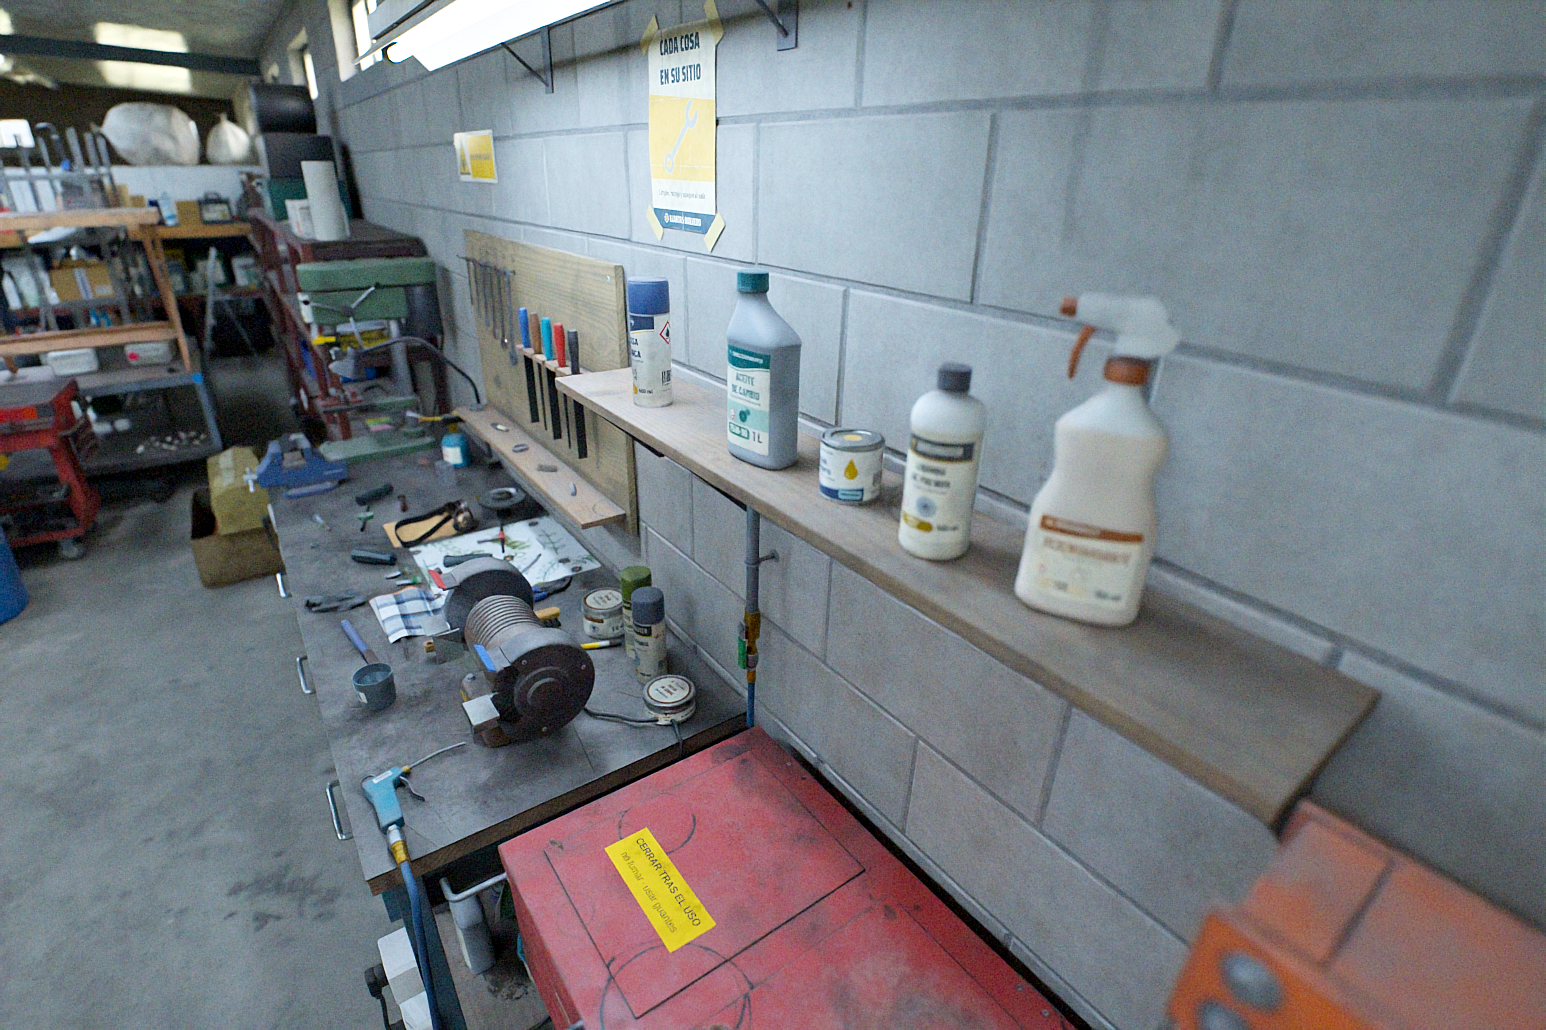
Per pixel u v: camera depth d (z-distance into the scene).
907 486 0.732
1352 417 0.541
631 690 1.476
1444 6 0.444
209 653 2.963
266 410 5.921
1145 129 0.612
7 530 3.571
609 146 1.385
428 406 3.397
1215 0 0.546
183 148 7.211
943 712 0.997
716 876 1.044
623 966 0.918
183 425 4.666
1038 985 0.968
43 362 6.399
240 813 2.231
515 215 1.884
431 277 2.510
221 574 3.404
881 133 0.846
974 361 0.817
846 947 0.950
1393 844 0.582
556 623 1.685
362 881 2.036
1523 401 0.460
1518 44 0.421
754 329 0.893
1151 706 0.541
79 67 7.750
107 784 2.308
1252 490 0.612
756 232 1.087
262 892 1.987
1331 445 0.557
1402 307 0.501
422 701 1.425
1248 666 0.588
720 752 1.274
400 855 1.076
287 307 4.002
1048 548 0.631
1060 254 0.703
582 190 1.525
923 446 0.697
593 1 0.915
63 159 5.604
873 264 0.907
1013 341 0.770
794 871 1.055
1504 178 0.442
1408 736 0.557
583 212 1.547
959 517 0.719
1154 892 0.785
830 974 0.916
